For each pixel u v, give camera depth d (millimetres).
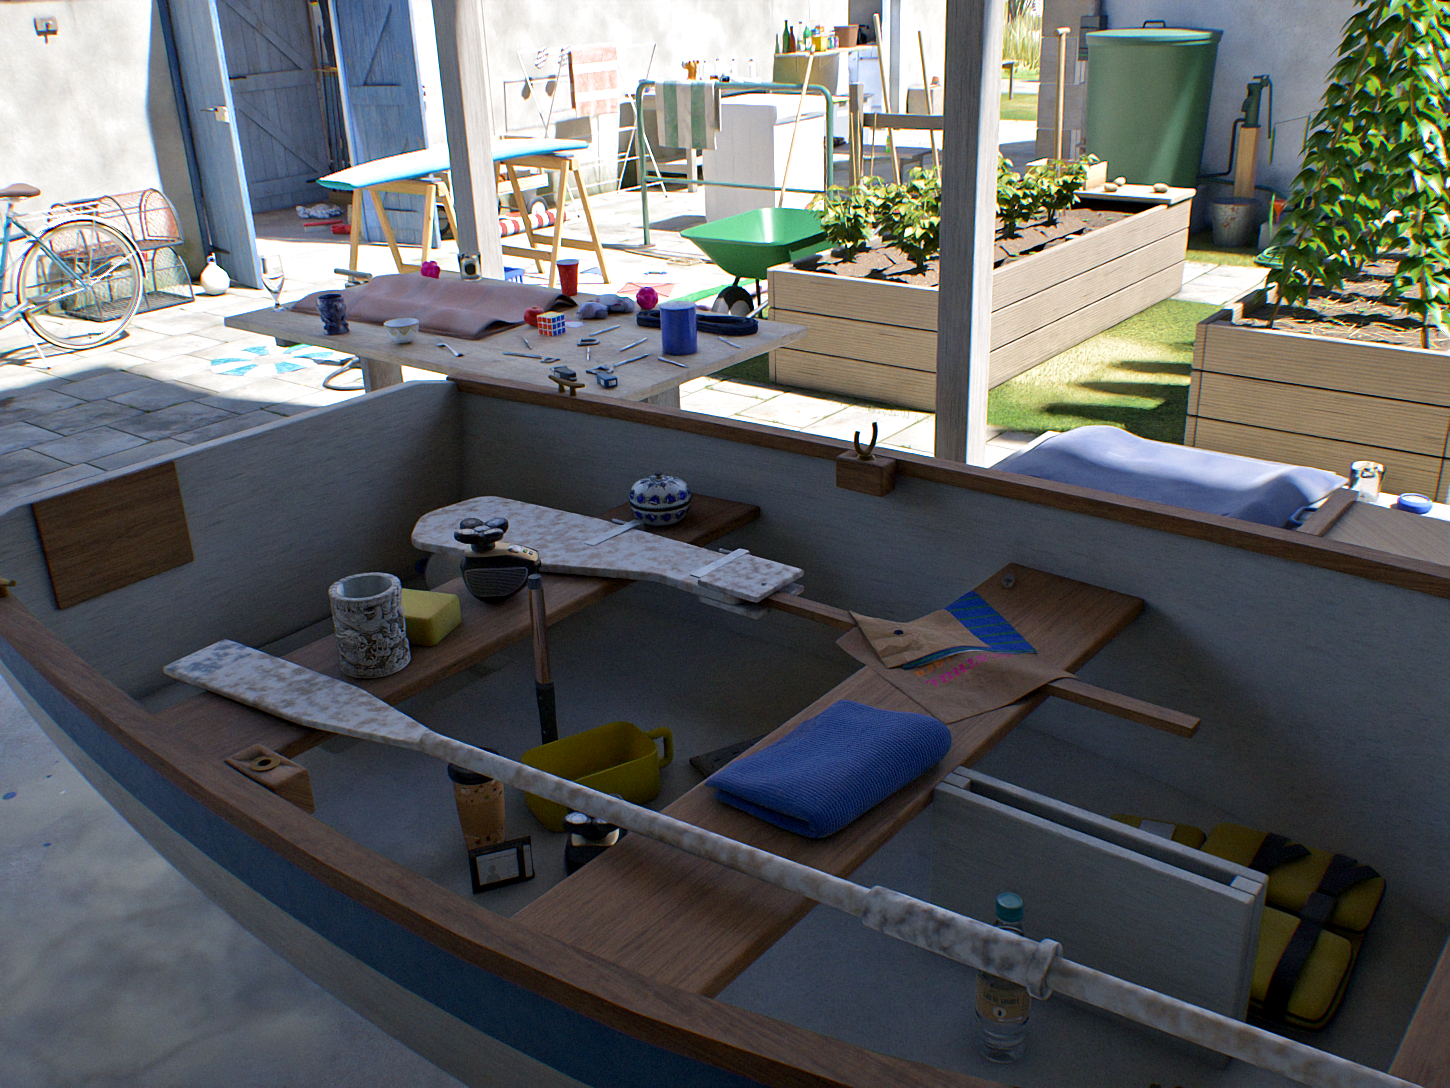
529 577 2077
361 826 2090
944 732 1746
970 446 4131
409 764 2252
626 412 2737
